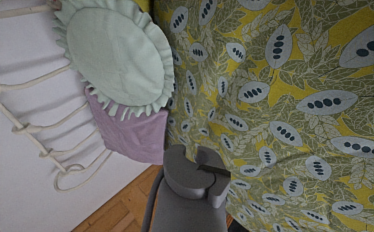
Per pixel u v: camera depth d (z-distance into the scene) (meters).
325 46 0.262
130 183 1.999
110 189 1.737
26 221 1.105
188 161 0.172
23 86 0.533
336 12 0.238
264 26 0.314
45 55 0.682
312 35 0.267
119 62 0.502
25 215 1.071
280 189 0.490
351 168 0.334
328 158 0.353
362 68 0.246
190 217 0.111
